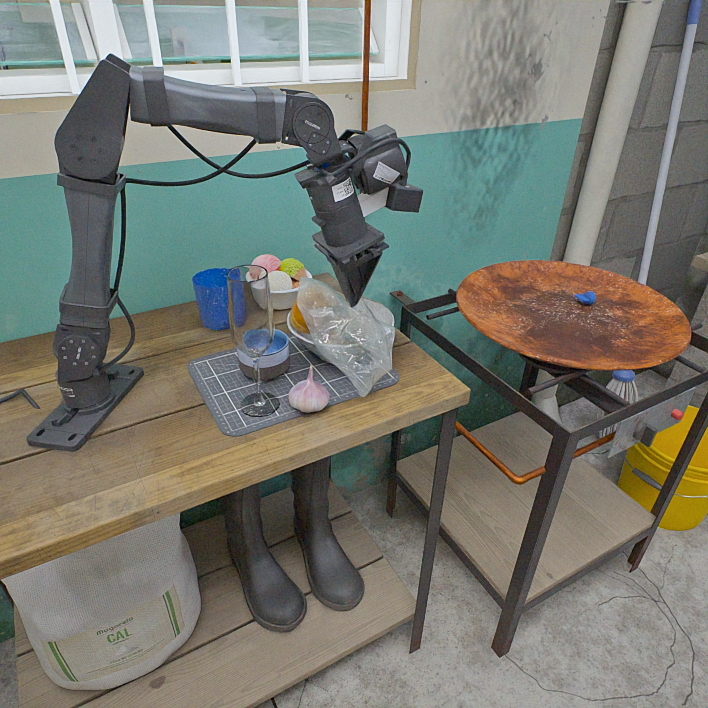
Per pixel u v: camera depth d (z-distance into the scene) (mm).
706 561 1509
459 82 1156
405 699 1196
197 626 1163
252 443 743
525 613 1370
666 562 1504
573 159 1450
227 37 2901
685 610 1385
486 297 1204
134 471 696
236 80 946
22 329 962
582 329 1100
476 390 1741
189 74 928
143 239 989
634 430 1009
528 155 1356
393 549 1522
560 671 1253
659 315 1140
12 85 818
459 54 1123
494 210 1391
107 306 702
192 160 964
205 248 1056
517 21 1153
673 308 1138
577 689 1220
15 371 873
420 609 1186
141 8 2654
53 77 838
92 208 629
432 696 1202
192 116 607
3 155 824
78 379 749
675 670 1260
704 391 1804
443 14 1063
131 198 945
